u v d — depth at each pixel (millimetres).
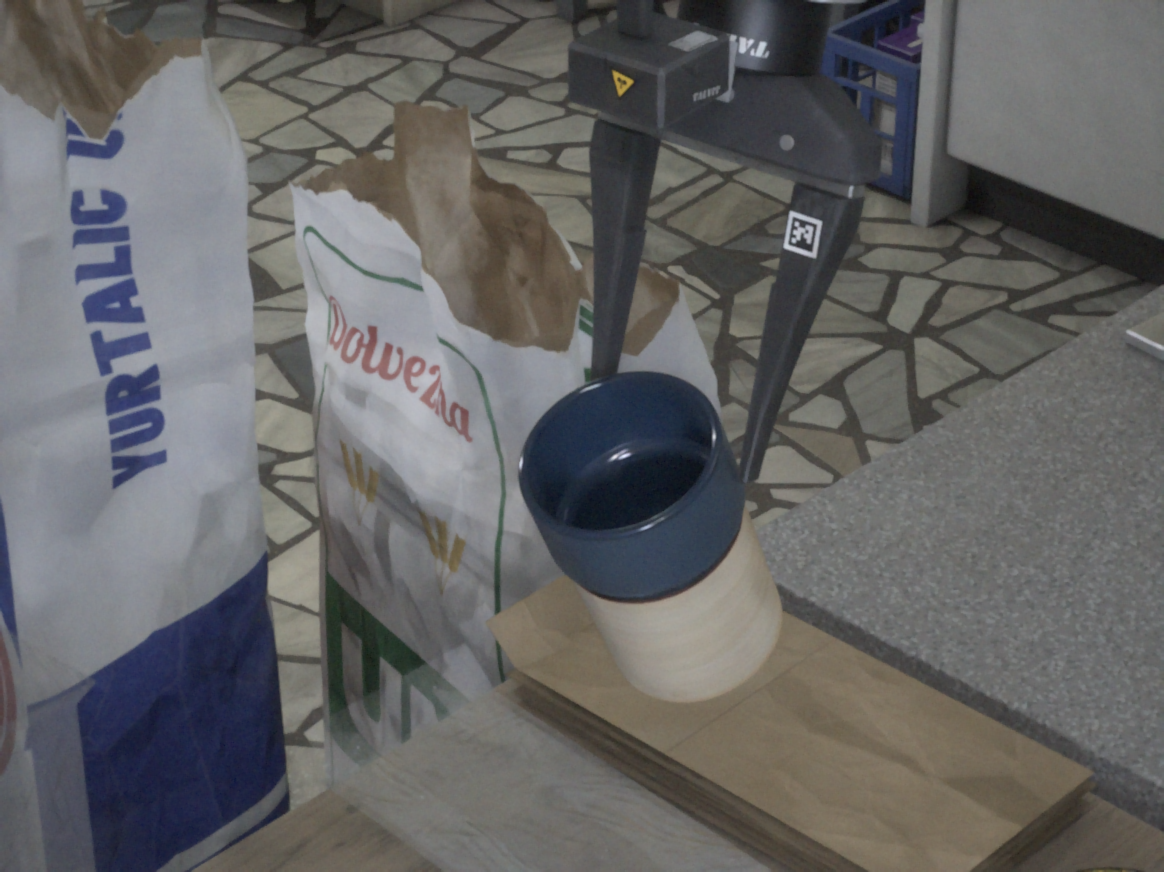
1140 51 3431
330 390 2206
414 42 4271
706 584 1080
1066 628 1598
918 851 1393
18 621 2115
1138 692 1547
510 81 4154
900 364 3463
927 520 1691
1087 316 3564
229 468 2153
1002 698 1543
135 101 1971
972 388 3415
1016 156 3633
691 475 1120
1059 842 1440
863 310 3578
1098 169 3546
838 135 1019
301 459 3277
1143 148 3484
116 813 2239
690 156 3948
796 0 1020
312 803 1466
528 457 1079
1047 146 3591
